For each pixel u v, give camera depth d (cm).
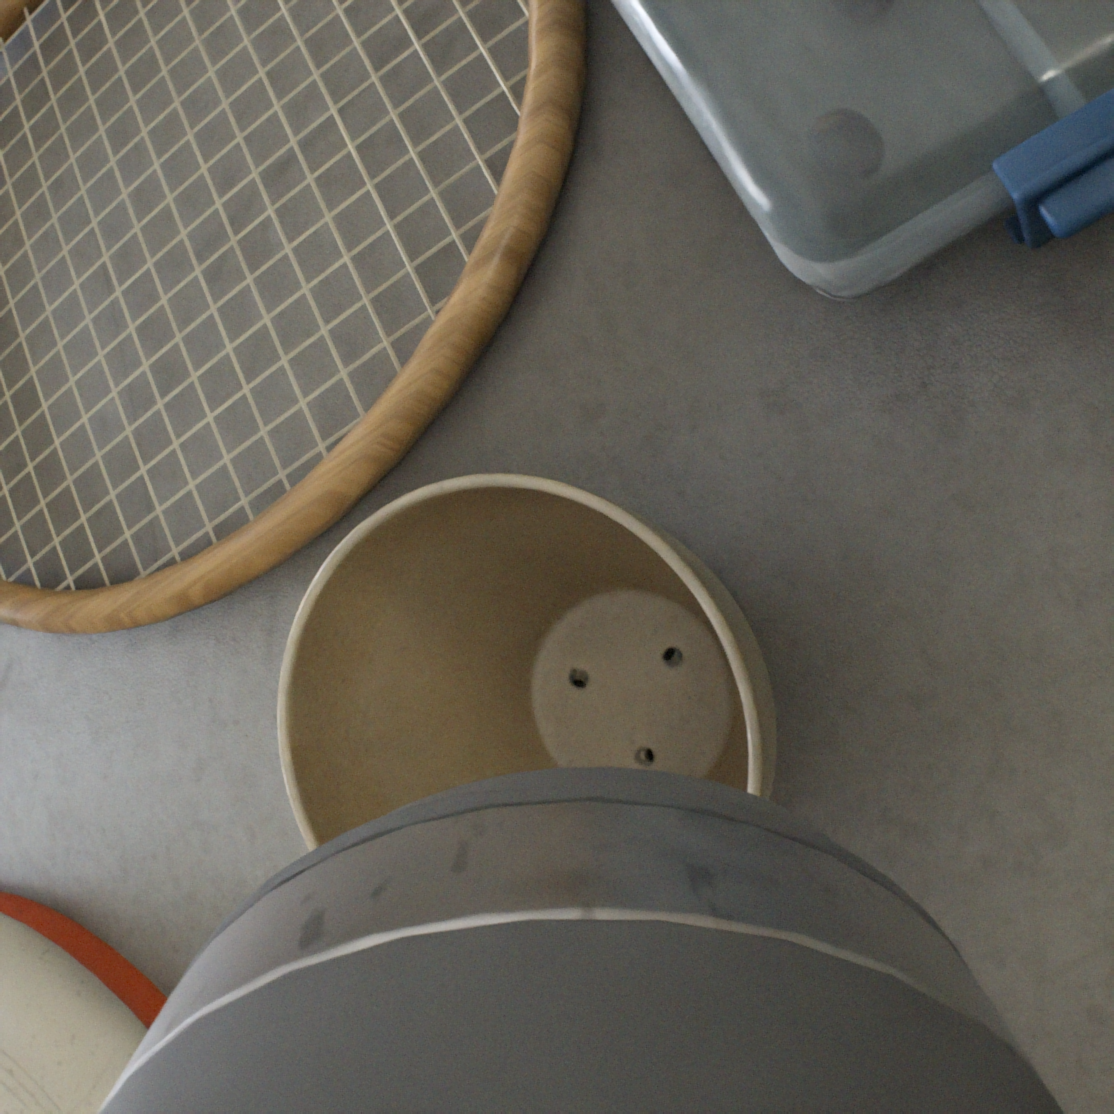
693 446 27.4
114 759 35.7
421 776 26.6
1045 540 24.1
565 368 28.6
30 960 34.3
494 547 25.6
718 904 7.0
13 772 37.9
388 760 26.1
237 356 32.8
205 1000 7.0
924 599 25.3
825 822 26.4
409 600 25.7
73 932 36.3
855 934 7.1
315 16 31.4
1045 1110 6.0
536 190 27.3
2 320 37.3
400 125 29.2
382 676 26.0
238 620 33.2
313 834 23.8
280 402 32.2
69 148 34.3
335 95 31.2
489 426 29.5
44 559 36.7
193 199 33.4
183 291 33.7
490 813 8.5
